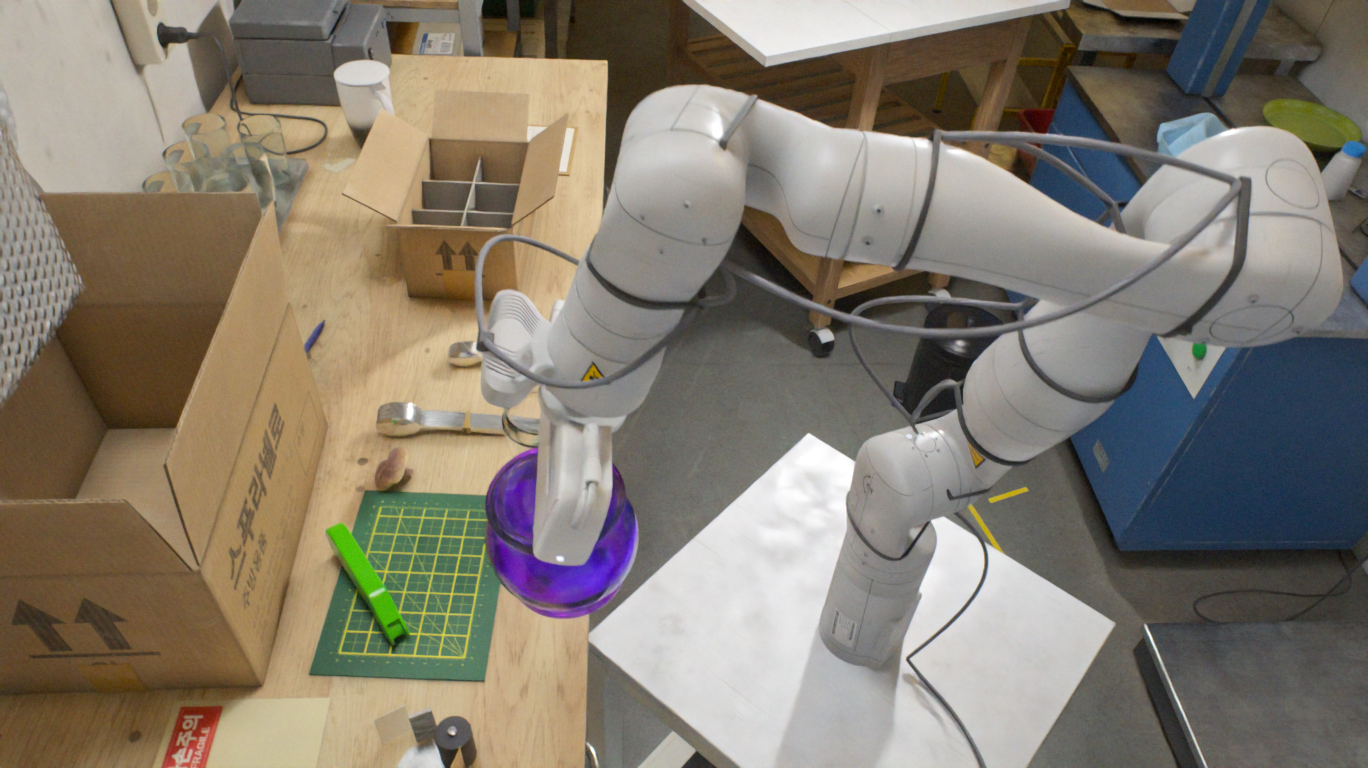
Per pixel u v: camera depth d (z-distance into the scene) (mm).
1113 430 2029
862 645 1046
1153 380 1876
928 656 1090
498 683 952
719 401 2413
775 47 1805
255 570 917
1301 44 2264
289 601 1003
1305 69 2344
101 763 869
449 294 1361
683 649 1079
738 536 1196
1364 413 1746
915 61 2032
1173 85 2193
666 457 2269
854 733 1019
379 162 1324
